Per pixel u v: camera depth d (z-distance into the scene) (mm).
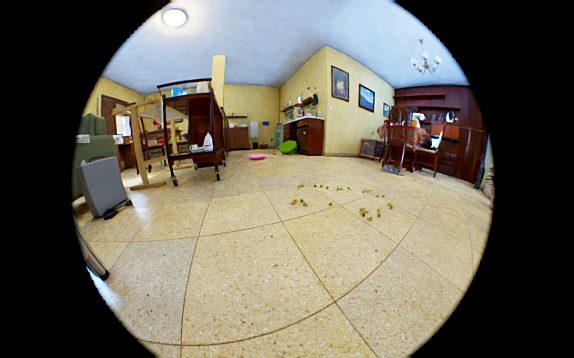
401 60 1339
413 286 158
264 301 196
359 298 182
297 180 973
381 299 163
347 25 1016
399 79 2072
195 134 1316
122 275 131
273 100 4458
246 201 631
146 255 228
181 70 2019
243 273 259
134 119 538
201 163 1471
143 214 417
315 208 571
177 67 1828
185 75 2321
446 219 342
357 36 1210
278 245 358
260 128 4688
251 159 2051
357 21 859
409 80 1884
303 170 1298
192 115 1079
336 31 1231
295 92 3298
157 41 773
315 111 2628
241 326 140
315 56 2081
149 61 1131
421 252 240
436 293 106
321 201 637
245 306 181
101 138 371
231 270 263
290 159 2038
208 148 1057
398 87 2499
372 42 1224
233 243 355
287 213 532
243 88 3865
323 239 378
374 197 666
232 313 162
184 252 286
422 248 253
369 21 766
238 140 4116
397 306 133
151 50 886
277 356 94
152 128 2962
